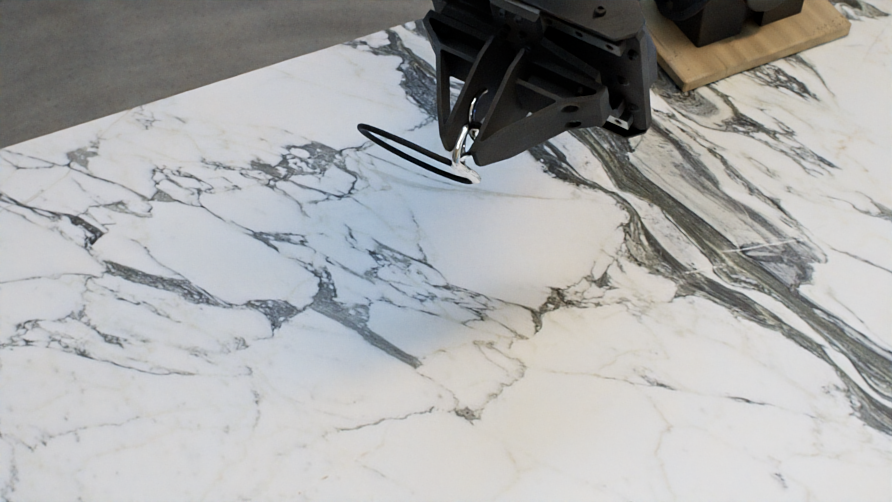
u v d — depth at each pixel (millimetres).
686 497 661
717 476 669
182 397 703
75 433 689
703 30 852
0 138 1867
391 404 698
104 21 2030
